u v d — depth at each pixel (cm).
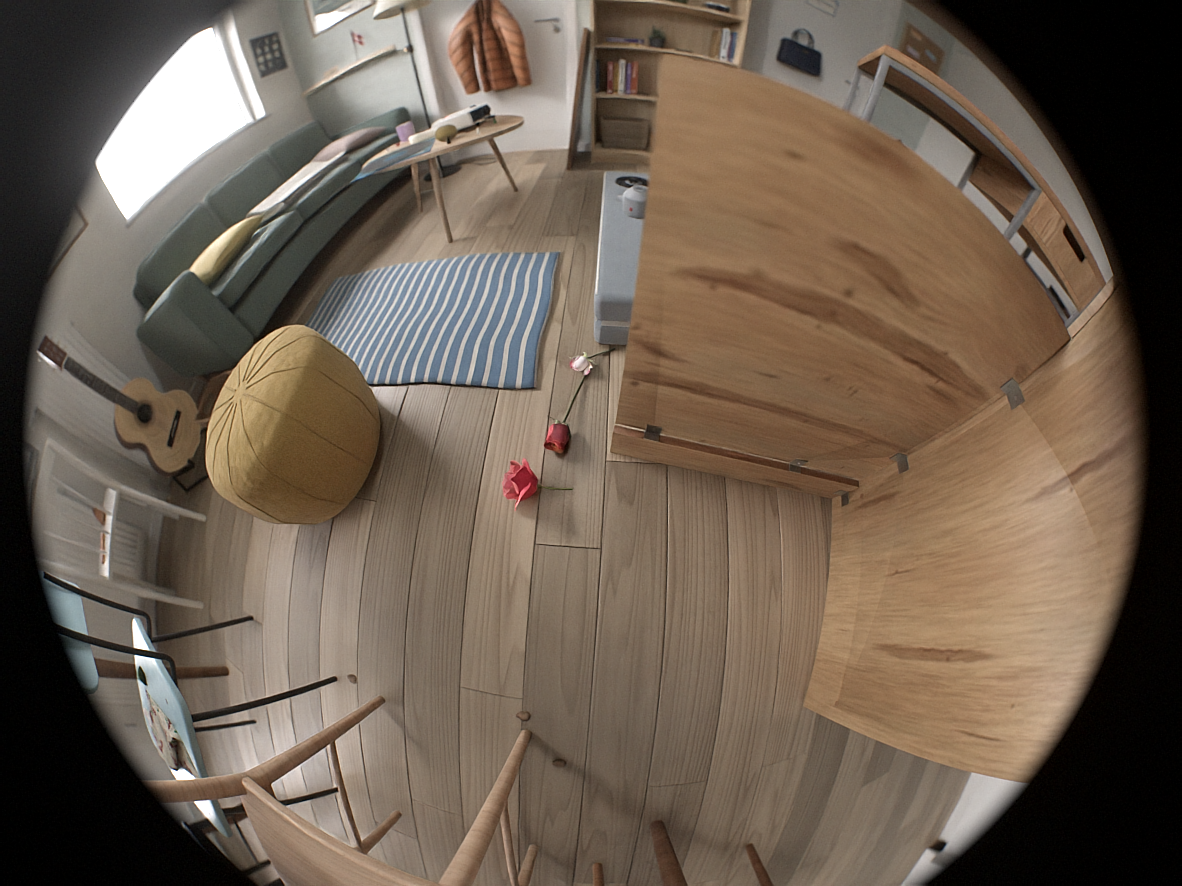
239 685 38.2
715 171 17.7
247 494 37.4
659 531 64.7
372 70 76.4
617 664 53.4
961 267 12.4
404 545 63.2
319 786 28.9
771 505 66.0
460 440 73.7
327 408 49.6
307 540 62.2
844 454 49.0
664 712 48.3
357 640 52.9
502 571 61.5
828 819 23.6
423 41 68.0
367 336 89.3
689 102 13.0
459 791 37.8
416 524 65.3
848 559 52.6
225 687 35.6
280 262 79.1
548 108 134.8
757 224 20.7
